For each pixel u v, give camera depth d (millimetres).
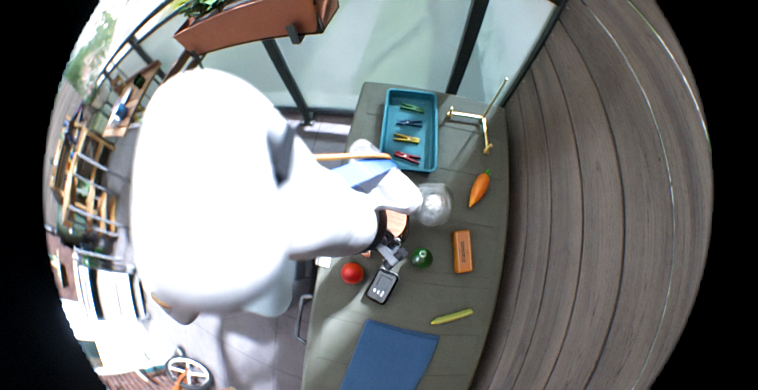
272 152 116
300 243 130
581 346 208
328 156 187
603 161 277
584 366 168
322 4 408
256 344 987
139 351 814
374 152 223
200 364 881
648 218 141
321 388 488
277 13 399
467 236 569
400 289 569
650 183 142
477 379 534
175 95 53
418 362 503
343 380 493
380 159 217
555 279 380
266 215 67
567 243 370
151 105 51
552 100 471
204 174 52
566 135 414
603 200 271
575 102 364
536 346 347
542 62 499
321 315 557
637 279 137
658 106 99
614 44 170
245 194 61
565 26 328
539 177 543
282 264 74
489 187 631
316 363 514
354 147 229
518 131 702
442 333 530
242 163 65
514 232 648
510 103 774
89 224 731
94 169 1101
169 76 513
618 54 170
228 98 69
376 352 518
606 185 265
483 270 570
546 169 508
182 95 55
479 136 675
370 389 482
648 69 97
